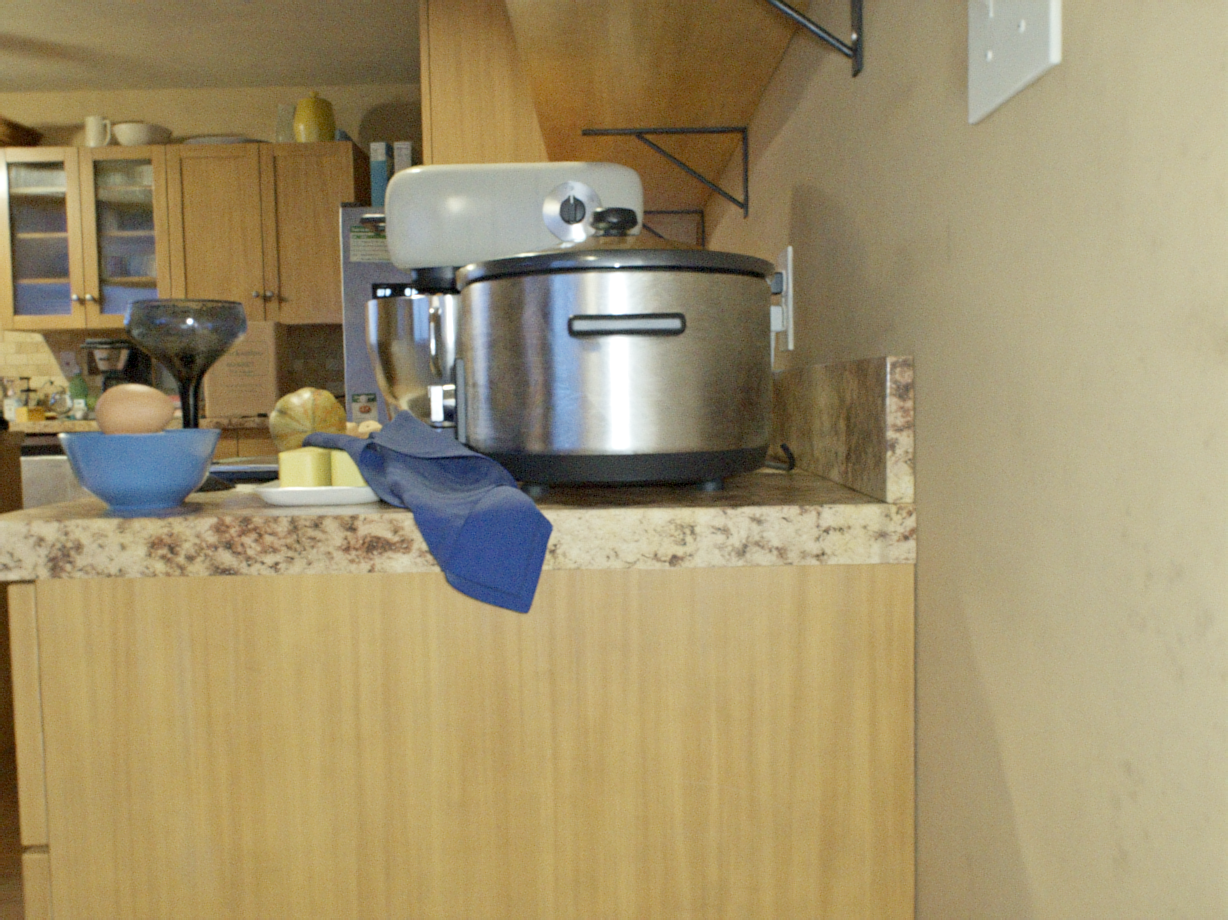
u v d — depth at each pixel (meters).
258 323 4.597
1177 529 0.401
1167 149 0.403
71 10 4.054
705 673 0.752
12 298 4.823
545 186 1.273
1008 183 0.563
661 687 0.752
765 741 0.754
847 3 0.926
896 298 0.787
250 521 0.746
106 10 4.061
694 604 0.749
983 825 0.621
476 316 0.863
